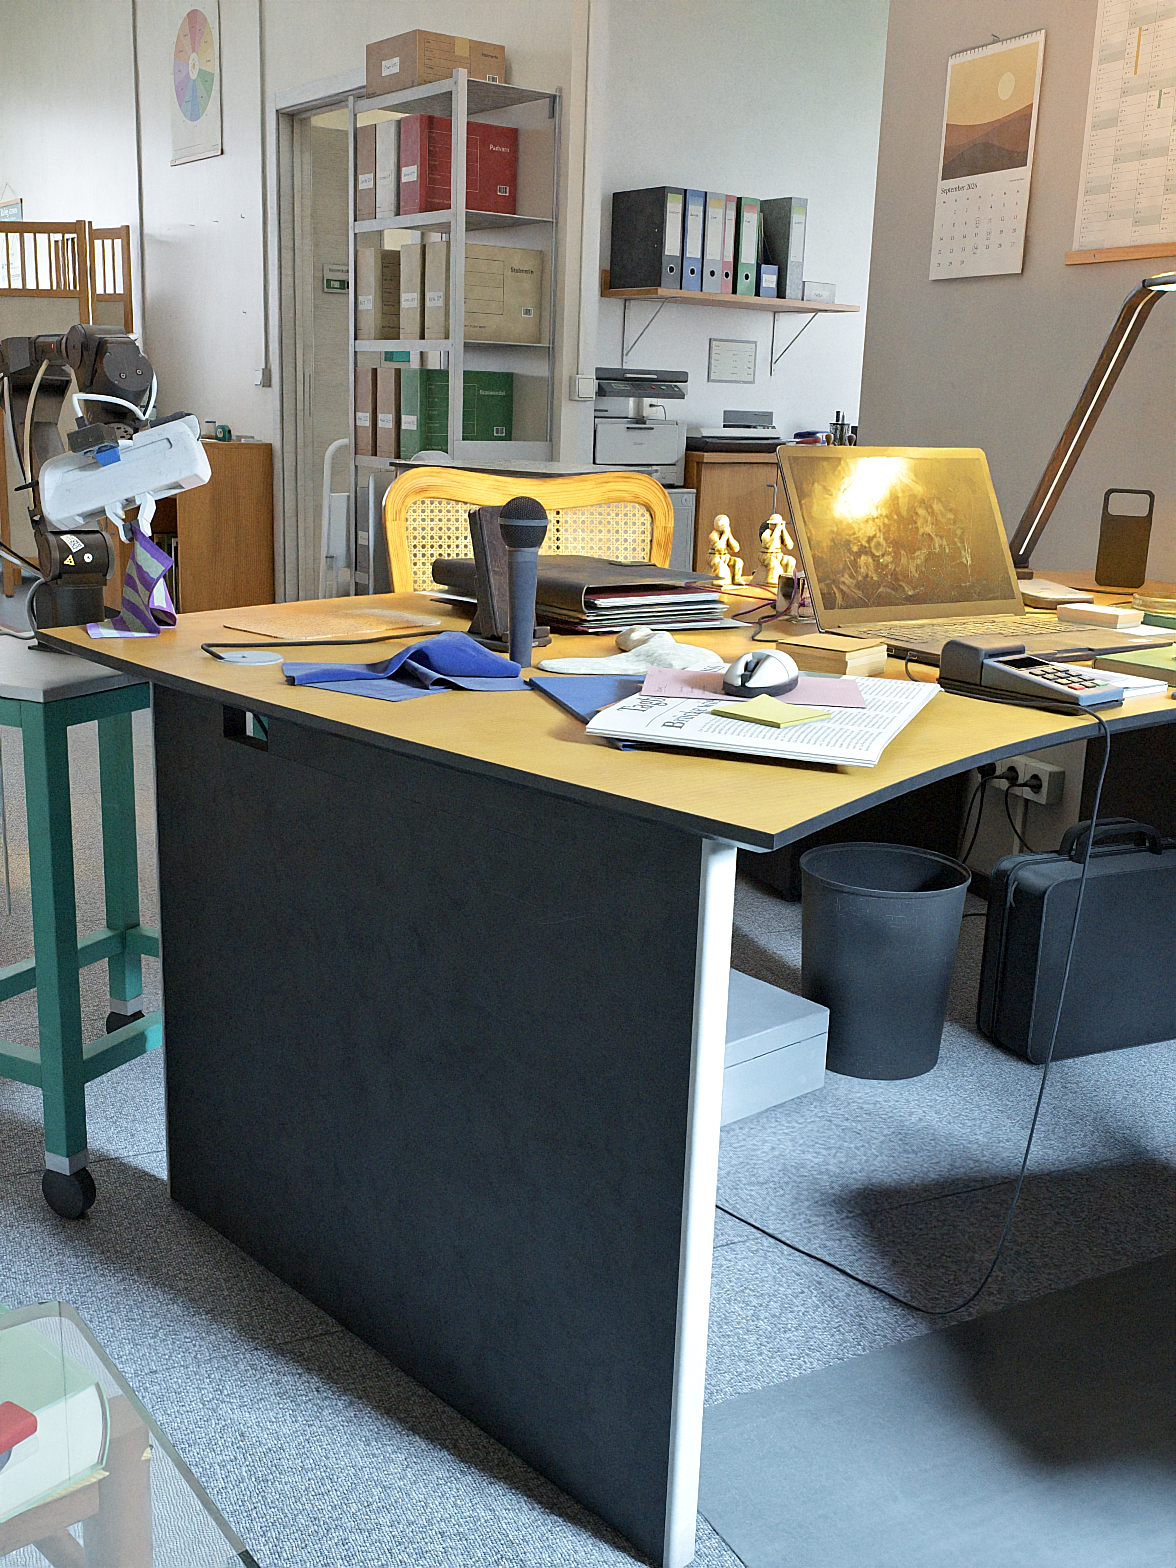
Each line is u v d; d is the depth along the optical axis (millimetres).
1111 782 2884
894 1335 1776
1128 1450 1594
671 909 1274
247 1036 1804
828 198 5904
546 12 4433
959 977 2898
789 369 5972
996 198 3167
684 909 1263
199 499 6017
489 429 4761
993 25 3152
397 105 4670
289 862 1684
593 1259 1412
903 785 1255
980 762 1366
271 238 5918
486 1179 1511
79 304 6927
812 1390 1672
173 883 1879
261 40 5817
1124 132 2848
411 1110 1586
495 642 1795
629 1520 1430
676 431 4988
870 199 6034
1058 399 3058
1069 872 2492
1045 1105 2378
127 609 1869
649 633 1812
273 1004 1752
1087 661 1883
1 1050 1950
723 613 2189
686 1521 1395
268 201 5934
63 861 1848
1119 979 2555
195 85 6311
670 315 5575
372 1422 1595
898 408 3531
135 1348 1702
